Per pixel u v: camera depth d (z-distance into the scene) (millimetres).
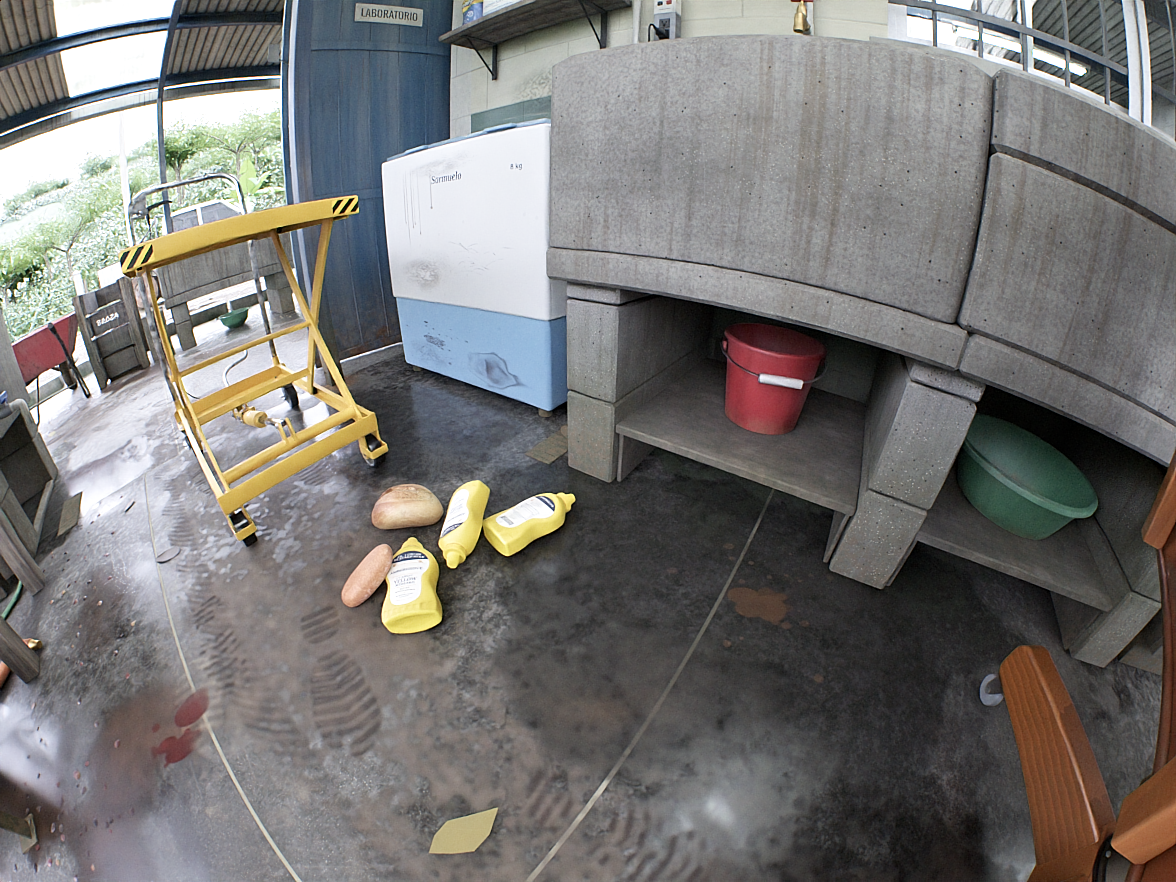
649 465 1014
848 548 676
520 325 1083
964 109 279
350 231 1393
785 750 440
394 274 1297
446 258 1120
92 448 944
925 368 487
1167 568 149
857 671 532
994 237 332
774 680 536
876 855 288
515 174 869
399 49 1119
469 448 1054
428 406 1251
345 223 1359
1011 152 271
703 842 345
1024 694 335
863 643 575
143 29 705
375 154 1310
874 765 397
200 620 516
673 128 496
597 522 837
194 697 394
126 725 298
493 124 1313
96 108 1016
